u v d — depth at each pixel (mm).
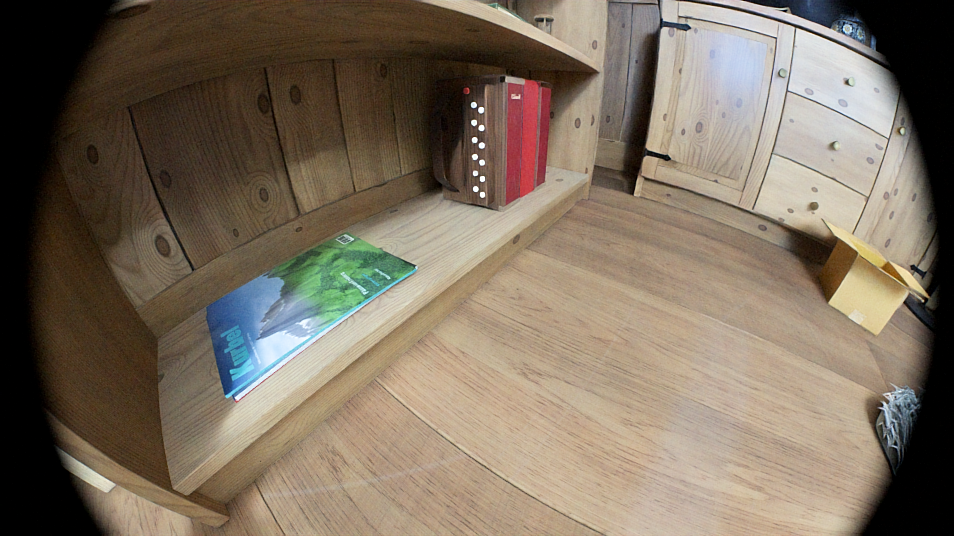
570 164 853
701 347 361
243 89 273
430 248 443
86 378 78
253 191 354
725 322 399
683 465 224
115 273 187
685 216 805
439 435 282
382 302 336
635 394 311
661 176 828
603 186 1022
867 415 162
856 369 236
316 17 167
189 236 283
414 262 410
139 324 214
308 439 263
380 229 508
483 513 212
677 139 731
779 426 223
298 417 250
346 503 210
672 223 749
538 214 578
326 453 252
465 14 228
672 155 768
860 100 242
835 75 271
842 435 166
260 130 324
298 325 281
